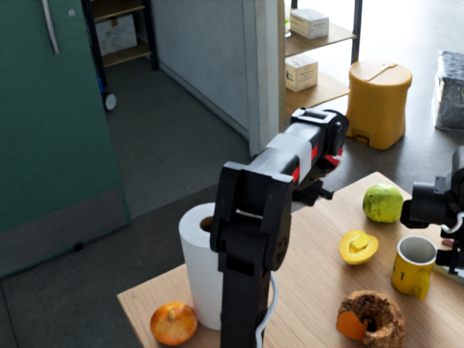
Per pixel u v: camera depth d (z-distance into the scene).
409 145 2.658
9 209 1.852
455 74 2.592
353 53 2.726
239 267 0.591
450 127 2.747
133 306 0.963
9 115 1.664
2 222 1.862
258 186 0.570
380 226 1.110
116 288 1.950
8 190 1.809
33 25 1.550
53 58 1.650
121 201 2.142
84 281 1.986
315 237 1.095
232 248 0.573
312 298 0.957
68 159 1.892
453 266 0.774
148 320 0.934
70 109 1.788
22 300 1.909
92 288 1.954
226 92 2.793
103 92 3.126
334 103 3.074
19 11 1.499
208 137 2.824
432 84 3.242
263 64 2.229
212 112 3.056
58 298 1.915
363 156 2.596
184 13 2.901
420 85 3.234
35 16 1.538
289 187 0.546
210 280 0.819
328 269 1.016
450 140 2.679
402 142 2.685
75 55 1.690
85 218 2.081
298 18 2.633
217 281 0.820
